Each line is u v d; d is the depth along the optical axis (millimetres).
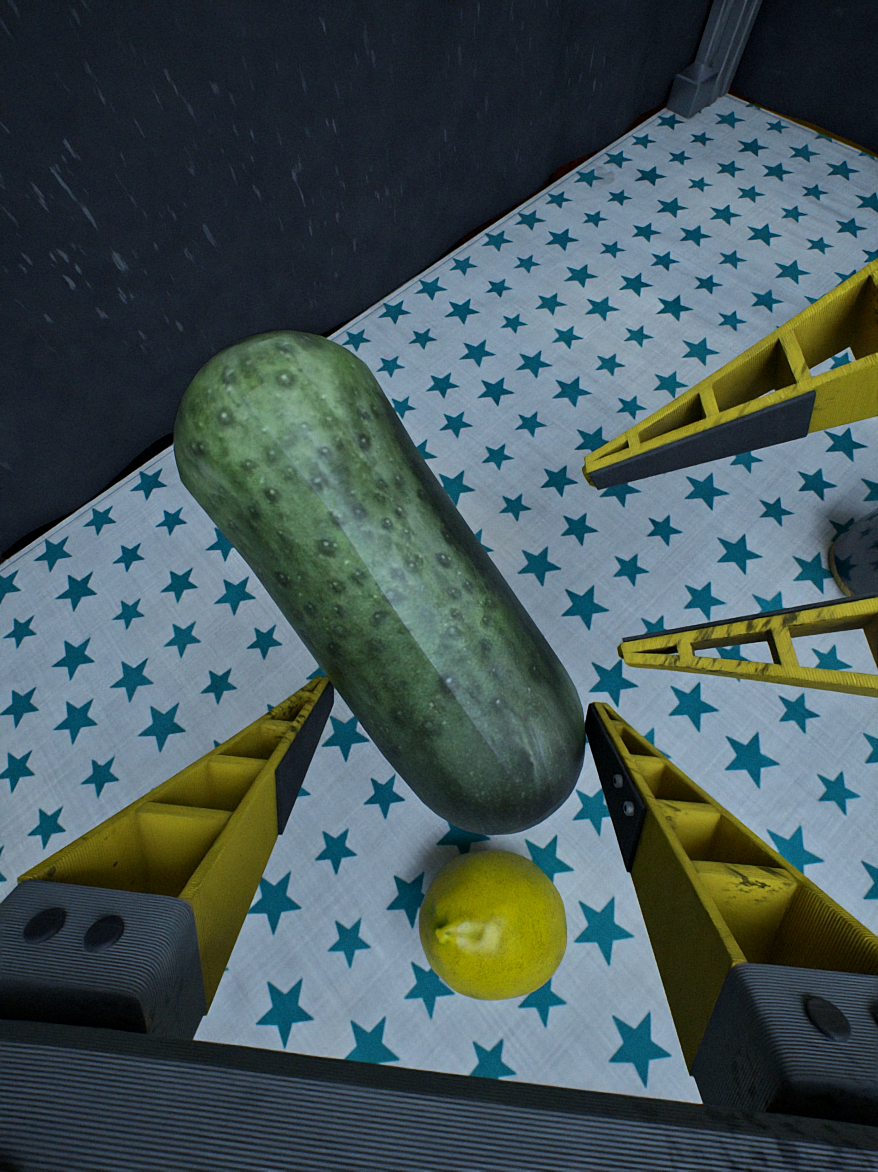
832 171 571
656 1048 293
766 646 376
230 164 367
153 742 382
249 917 334
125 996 57
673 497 429
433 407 483
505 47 445
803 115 607
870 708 355
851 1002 61
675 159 598
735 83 638
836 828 329
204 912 72
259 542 113
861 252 521
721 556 406
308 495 106
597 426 461
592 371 486
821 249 526
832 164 576
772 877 80
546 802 116
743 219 551
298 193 411
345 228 457
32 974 58
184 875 88
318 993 315
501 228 573
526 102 499
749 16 568
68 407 408
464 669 111
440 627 110
